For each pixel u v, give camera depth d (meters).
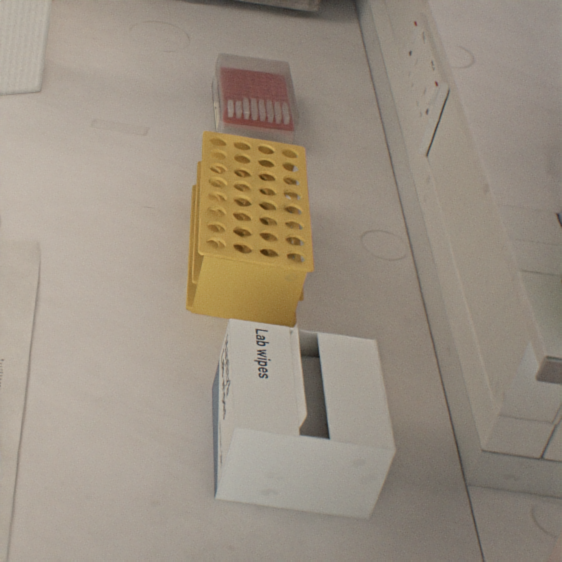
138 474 1.057
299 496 1.039
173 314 1.223
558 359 0.884
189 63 1.611
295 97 1.577
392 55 1.553
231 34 1.686
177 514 1.029
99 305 1.220
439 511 1.067
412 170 1.395
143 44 1.635
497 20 1.299
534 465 1.077
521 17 1.311
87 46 1.612
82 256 1.276
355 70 1.651
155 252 1.296
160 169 1.415
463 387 1.138
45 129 1.450
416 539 1.040
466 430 1.114
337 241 1.350
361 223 1.382
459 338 1.165
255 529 1.027
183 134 1.478
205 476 1.065
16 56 1.469
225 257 1.187
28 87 1.501
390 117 1.523
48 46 1.600
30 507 1.016
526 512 1.078
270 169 1.311
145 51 1.621
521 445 1.065
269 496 1.041
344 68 1.651
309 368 1.096
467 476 1.096
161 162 1.427
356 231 1.369
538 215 1.026
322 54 1.674
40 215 1.321
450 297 1.207
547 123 1.145
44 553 0.982
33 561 0.975
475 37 1.262
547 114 1.158
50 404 1.108
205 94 1.556
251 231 1.223
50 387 1.125
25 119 1.461
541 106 1.169
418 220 1.348
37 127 1.451
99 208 1.344
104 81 1.550
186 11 1.722
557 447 1.064
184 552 1.000
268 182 1.292
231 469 1.027
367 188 1.437
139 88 1.547
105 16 1.682
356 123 1.546
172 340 1.194
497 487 1.094
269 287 1.201
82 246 1.289
